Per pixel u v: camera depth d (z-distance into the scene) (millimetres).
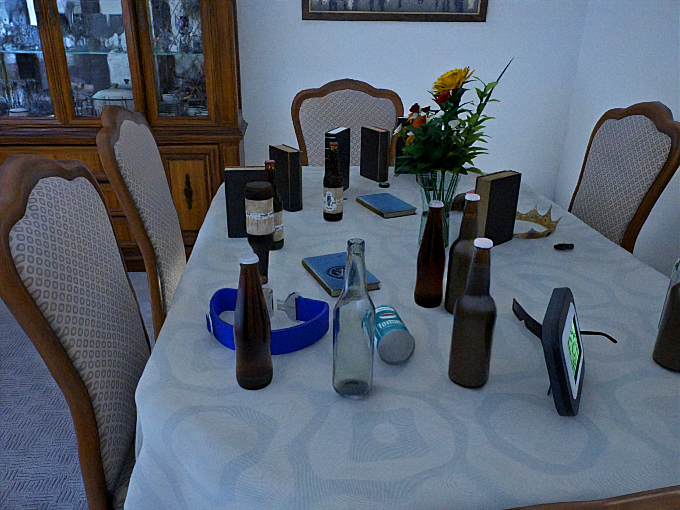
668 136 1763
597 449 796
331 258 1376
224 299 1138
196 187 3086
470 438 815
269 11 3165
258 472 739
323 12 3172
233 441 792
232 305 1144
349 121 2550
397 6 3207
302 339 1019
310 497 701
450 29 3291
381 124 2568
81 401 1012
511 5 3273
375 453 783
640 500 348
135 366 1262
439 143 1377
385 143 2062
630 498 353
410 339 978
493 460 768
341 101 2540
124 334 1211
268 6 3155
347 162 1979
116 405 1129
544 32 3348
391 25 3253
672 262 2629
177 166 3033
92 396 1049
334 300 1212
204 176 3063
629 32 2920
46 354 956
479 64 3383
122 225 3099
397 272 1352
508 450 792
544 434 825
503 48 3360
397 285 1285
